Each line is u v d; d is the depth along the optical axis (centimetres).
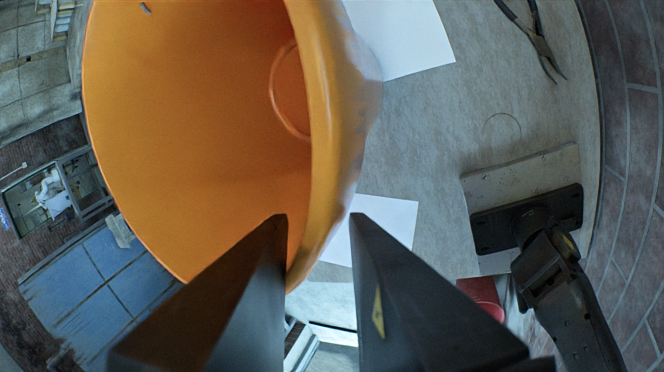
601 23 10.9
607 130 17.6
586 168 21.7
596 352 8.5
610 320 16.1
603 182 20.8
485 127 27.1
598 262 22.5
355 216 11.0
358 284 9.0
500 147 27.2
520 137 25.3
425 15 23.5
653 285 8.4
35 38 78.5
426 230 37.4
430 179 33.6
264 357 5.7
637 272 12.0
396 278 5.3
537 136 24.1
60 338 114.2
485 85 24.7
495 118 25.9
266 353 5.9
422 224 37.2
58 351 148.8
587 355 9.2
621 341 11.9
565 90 19.5
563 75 17.8
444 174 32.3
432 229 36.9
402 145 33.1
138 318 204.6
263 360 5.5
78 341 131.6
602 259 21.3
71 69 106.7
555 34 17.0
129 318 194.9
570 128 21.1
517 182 26.6
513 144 26.2
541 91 21.4
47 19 81.5
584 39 14.8
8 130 81.5
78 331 136.1
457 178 31.7
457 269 38.0
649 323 7.5
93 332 151.2
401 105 30.6
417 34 25.1
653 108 7.6
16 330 116.9
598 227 23.0
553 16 15.9
